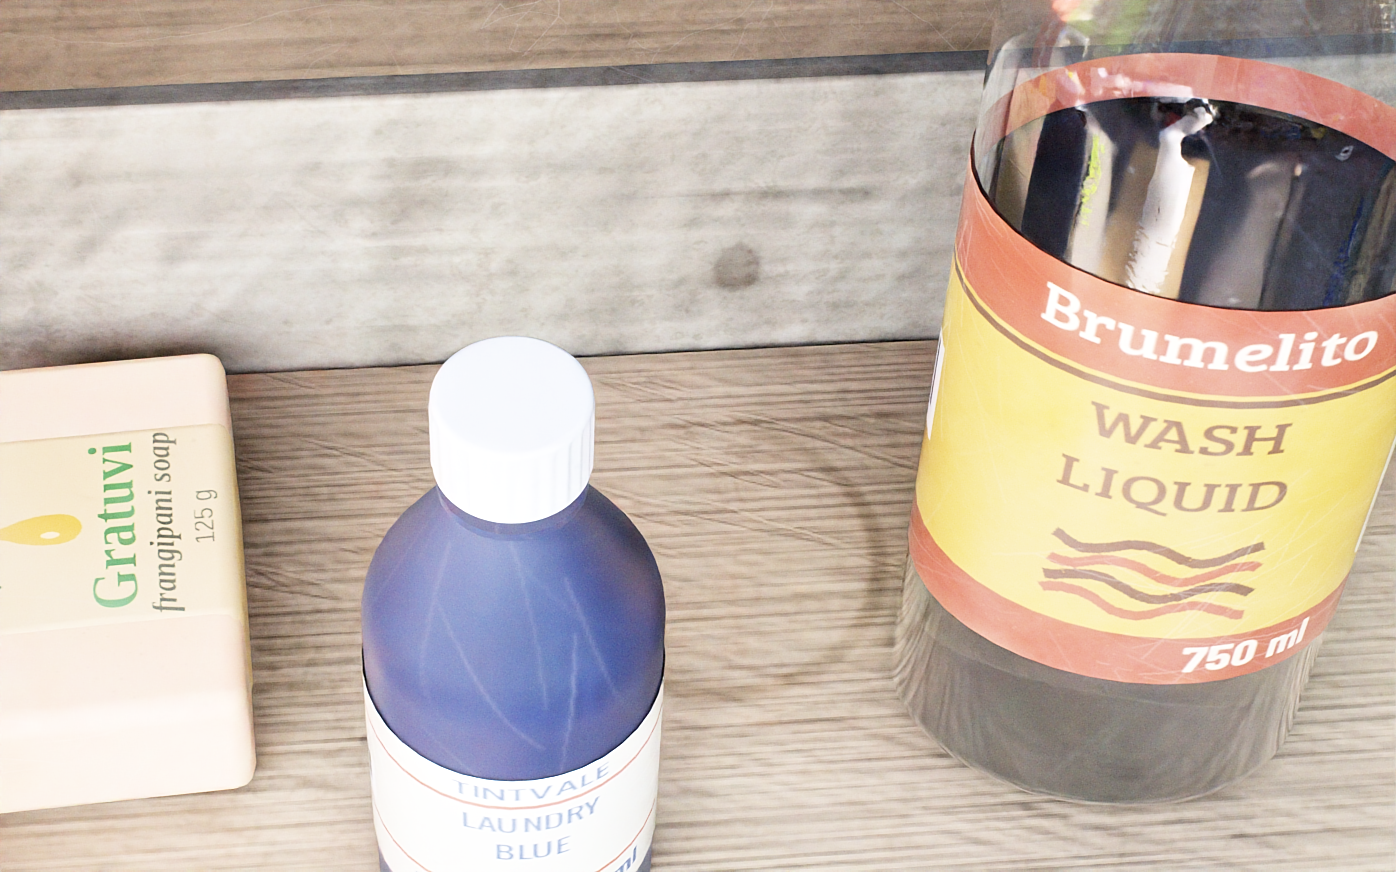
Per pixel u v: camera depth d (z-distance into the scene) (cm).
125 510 53.8
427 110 55.3
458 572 43.8
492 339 43.0
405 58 54.2
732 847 53.0
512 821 46.6
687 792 53.7
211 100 54.8
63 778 52.0
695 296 60.1
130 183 56.0
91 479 54.3
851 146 57.2
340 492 58.2
